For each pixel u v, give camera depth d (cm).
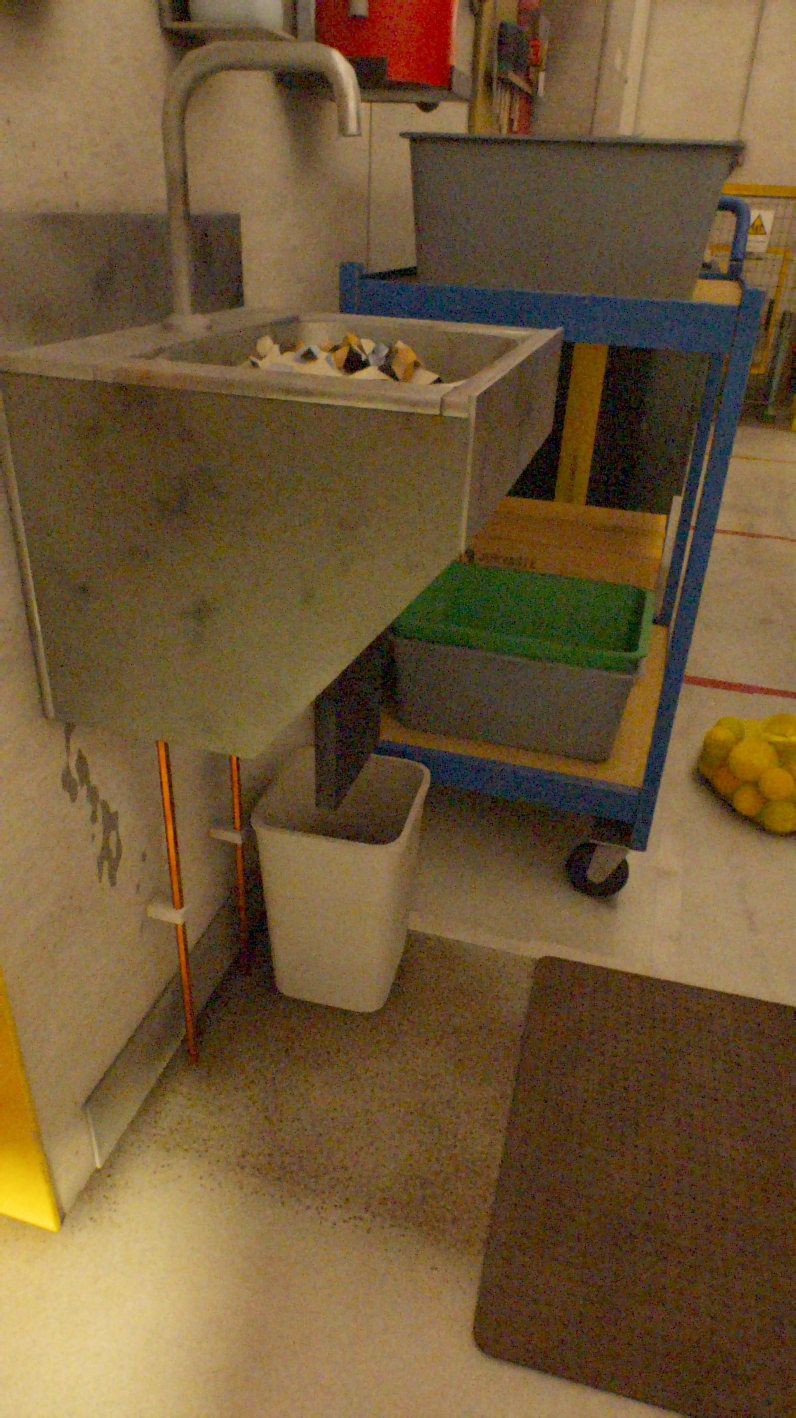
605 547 159.9
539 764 142.5
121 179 77.5
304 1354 88.2
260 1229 98.8
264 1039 121.1
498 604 162.9
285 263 111.3
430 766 142.1
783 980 134.3
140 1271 94.4
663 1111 113.4
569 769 141.6
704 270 185.6
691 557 116.0
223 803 121.5
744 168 521.2
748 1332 91.2
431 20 96.9
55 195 70.0
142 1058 109.6
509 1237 98.7
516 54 191.8
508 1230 99.3
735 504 358.0
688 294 109.6
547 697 139.5
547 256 111.1
